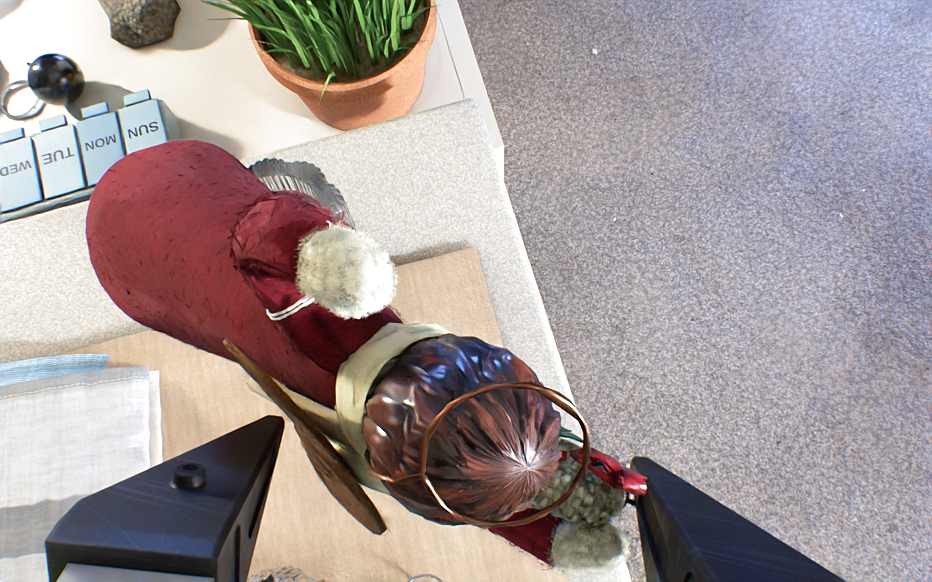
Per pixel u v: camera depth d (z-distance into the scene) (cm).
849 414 126.8
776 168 139.4
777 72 144.6
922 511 122.1
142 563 12.4
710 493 124.7
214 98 56.4
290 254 12.8
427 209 42.2
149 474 14.6
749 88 144.0
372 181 42.9
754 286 133.7
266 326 18.3
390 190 42.7
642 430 128.1
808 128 141.1
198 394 39.7
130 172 23.3
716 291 133.8
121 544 12.3
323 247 12.4
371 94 47.6
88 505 13.2
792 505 123.5
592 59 147.7
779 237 135.8
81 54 58.1
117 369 39.0
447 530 37.2
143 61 57.6
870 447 125.2
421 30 47.4
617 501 17.1
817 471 124.7
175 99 56.6
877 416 126.5
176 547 12.4
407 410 14.2
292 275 13.1
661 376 130.4
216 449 16.1
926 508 122.1
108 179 23.5
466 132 43.4
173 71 57.2
